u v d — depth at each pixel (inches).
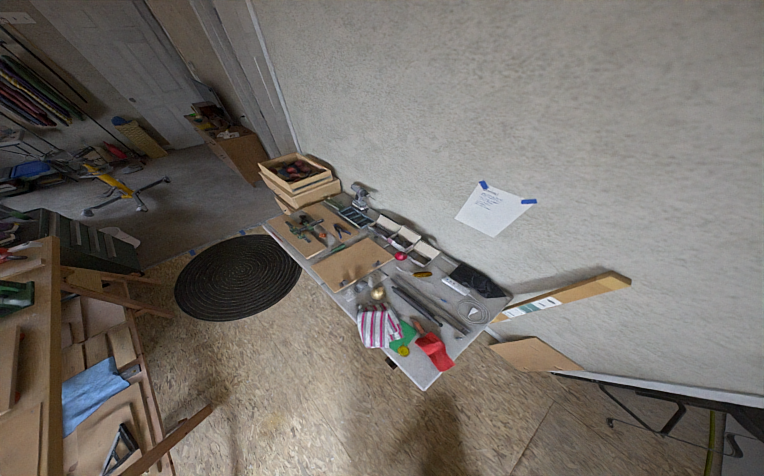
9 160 111.11
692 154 16.42
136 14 97.54
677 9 13.22
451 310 40.07
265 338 61.22
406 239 50.16
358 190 53.14
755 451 41.88
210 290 71.47
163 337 61.47
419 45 24.78
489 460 44.42
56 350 32.31
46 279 40.10
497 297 41.43
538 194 26.50
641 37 14.69
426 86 27.38
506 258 37.64
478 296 42.04
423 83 27.39
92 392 43.09
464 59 22.63
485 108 24.31
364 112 38.36
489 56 21.03
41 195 109.85
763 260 17.43
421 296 42.07
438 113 28.66
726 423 47.54
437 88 26.58
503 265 39.36
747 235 17.15
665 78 15.08
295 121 59.85
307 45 37.27
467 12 20.03
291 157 66.98
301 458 44.69
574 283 30.19
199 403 51.04
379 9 25.23
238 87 74.47
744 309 20.20
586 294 28.34
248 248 84.20
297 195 57.34
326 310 66.95
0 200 106.95
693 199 17.89
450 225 42.43
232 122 92.77
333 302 68.79
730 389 25.85
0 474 22.99
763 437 28.08
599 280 26.36
